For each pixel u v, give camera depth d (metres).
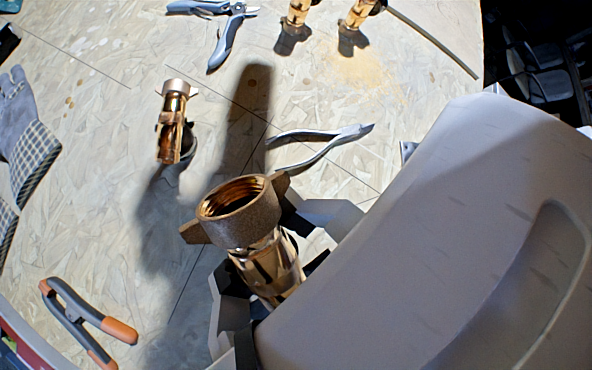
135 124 0.237
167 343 0.213
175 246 0.232
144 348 0.205
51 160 0.201
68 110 0.216
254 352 0.054
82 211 0.210
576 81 0.970
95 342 0.184
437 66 0.350
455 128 0.053
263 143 0.266
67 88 0.217
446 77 0.352
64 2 0.219
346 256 0.056
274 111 0.273
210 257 0.239
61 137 0.211
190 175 0.245
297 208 0.089
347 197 0.279
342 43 0.308
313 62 0.293
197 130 0.252
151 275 0.222
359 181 0.285
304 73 0.288
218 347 0.073
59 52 0.216
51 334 0.170
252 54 0.277
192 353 0.218
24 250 0.178
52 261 0.190
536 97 1.375
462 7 0.406
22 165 0.172
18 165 0.170
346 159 0.285
